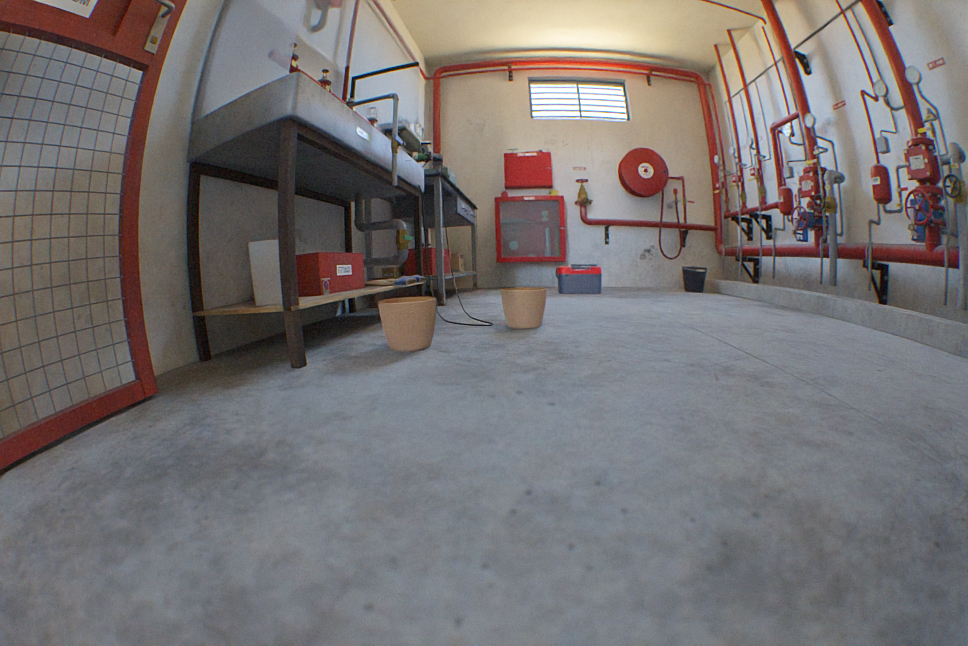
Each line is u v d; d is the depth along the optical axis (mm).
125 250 452
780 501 249
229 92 852
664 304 1980
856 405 390
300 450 424
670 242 3426
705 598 171
